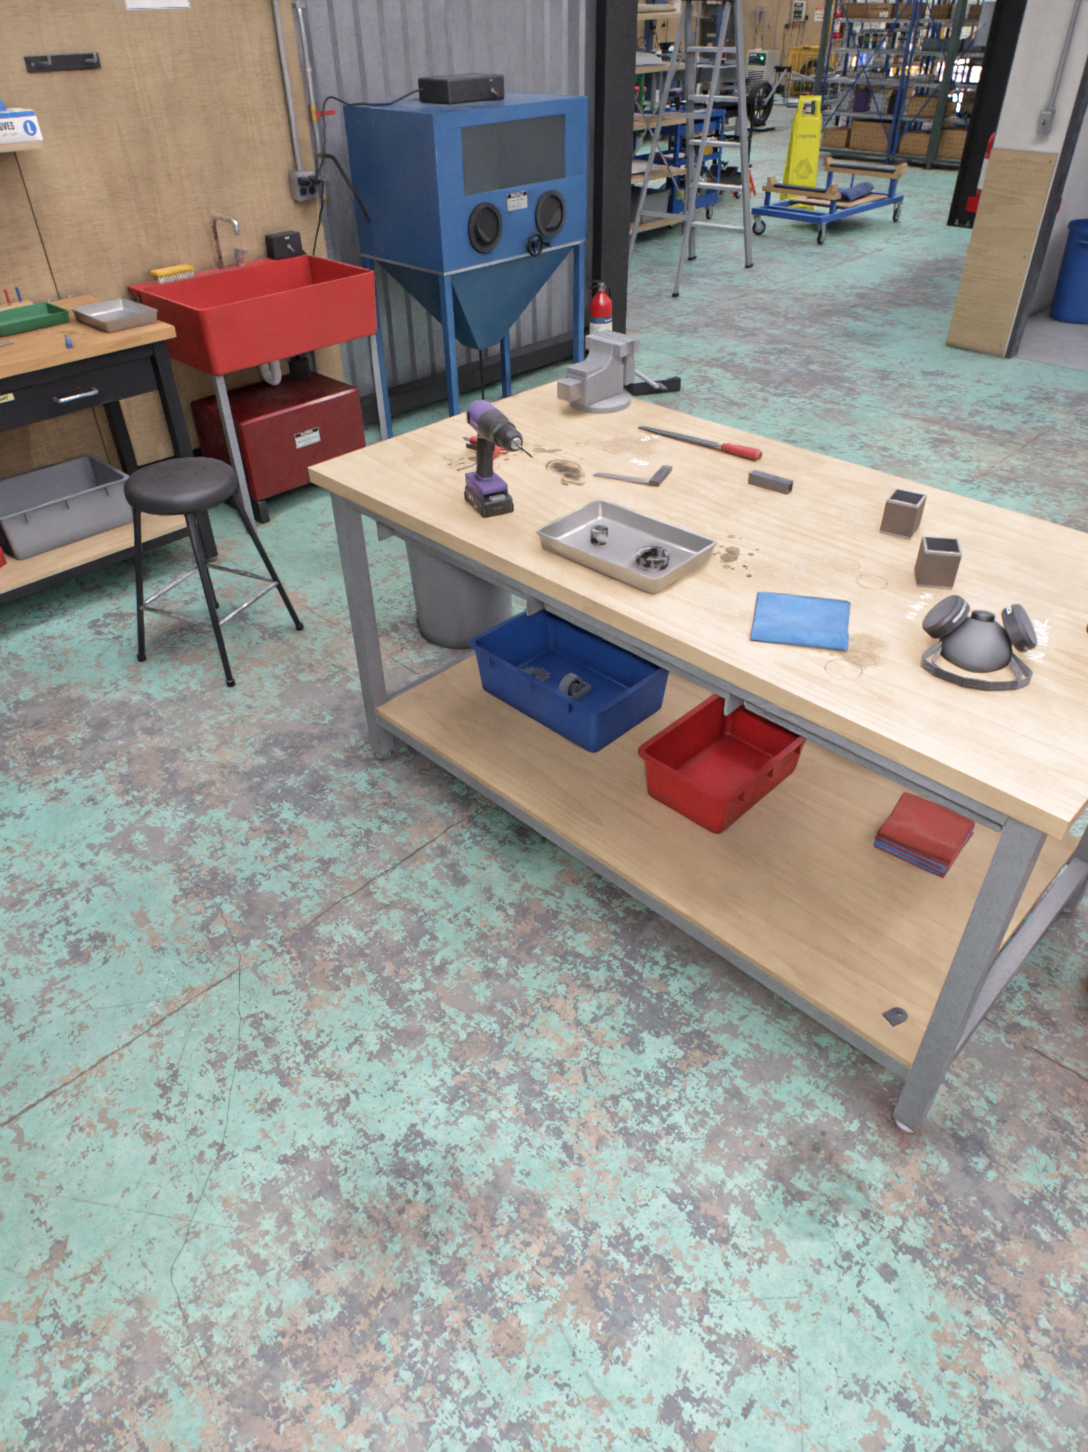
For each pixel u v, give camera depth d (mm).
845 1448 1495
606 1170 1851
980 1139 1890
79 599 3624
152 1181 1846
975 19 10685
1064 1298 1660
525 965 2241
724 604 1772
